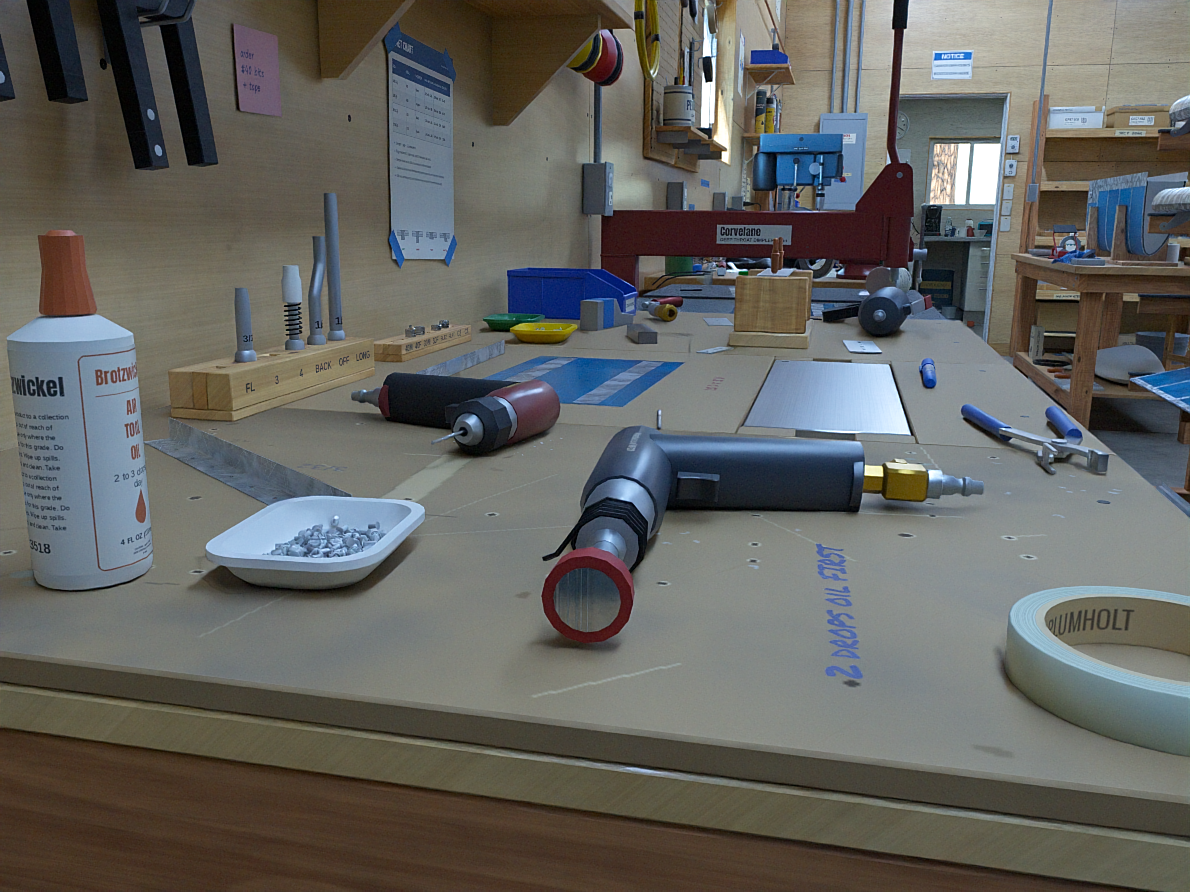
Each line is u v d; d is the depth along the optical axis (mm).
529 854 341
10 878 397
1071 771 299
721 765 316
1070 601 383
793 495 558
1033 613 369
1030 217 7725
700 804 321
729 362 1153
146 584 443
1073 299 7713
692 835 326
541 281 1621
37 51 714
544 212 1941
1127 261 5058
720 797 318
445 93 1429
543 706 336
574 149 2126
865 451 714
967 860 304
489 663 368
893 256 2155
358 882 360
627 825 330
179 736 362
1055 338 8186
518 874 344
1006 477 645
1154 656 380
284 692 348
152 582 445
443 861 350
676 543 506
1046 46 6413
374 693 344
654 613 416
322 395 913
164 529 520
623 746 322
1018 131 7975
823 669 366
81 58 755
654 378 1027
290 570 426
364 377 1009
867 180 8302
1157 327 8039
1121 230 5139
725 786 317
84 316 425
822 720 328
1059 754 309
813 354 1230
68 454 418
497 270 1696
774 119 5484
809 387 986
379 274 1264
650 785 323
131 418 436
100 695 368
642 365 1118
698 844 326
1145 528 540
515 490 602
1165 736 310
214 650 376
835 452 558
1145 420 5648
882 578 460
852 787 308
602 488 472
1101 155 7879
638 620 409
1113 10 7659
